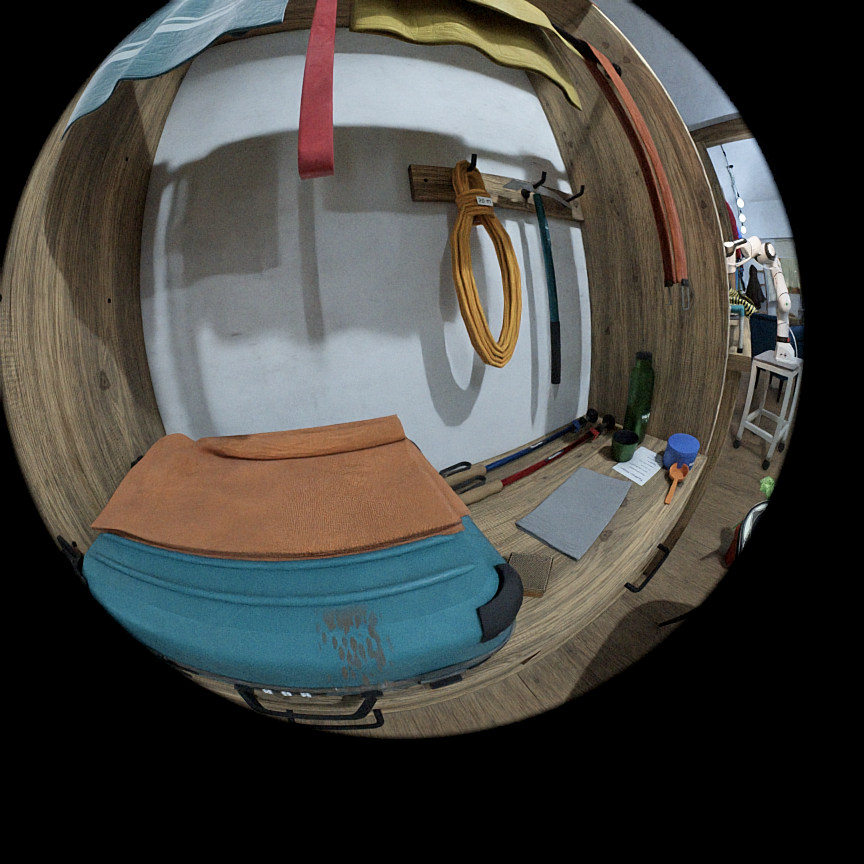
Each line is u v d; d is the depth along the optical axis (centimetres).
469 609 10.6
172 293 41.8
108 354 27.0
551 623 15.1
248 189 44.7
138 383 35.6
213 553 13.4
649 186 34.4
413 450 32.1
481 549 16.7
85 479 13.4
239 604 9.3
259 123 42.9
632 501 31.1
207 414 45.6
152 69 7.5
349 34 44.0
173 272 41.5
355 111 48.7
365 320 53.6
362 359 54.0
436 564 15.2
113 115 14.0
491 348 48.6
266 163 45.0
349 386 53.7
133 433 30.2
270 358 49.1
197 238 42.5
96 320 24.0
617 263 57.8
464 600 11.2
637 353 49.4
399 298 55.1
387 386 55.8
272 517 18.9
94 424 19.8
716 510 33.2
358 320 53.3
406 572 14.7
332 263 51.0
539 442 61.1
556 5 22.1
